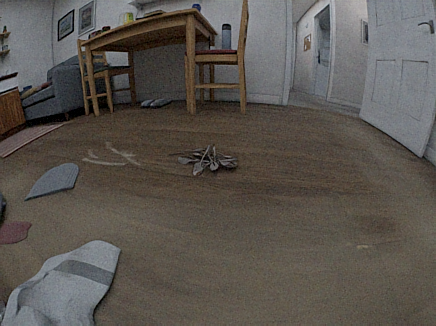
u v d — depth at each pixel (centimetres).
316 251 25.5
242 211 36.2
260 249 27.5
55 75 106.9
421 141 57.7
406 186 38.1
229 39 111.7
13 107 119.5
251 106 148.0
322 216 33.0
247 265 24.8
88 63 109.0
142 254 26.3
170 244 28.7
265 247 27.8
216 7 125.9
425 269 11.8
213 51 101.0
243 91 111.2
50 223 28.8
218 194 41.5
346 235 27.3
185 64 109.3
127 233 30.1
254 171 50.7
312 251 25.7
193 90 107.4
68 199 37.3
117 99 200.2
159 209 36.7
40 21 120.2
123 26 87.2
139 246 27.7
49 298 13.6
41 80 175.4
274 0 109.7
